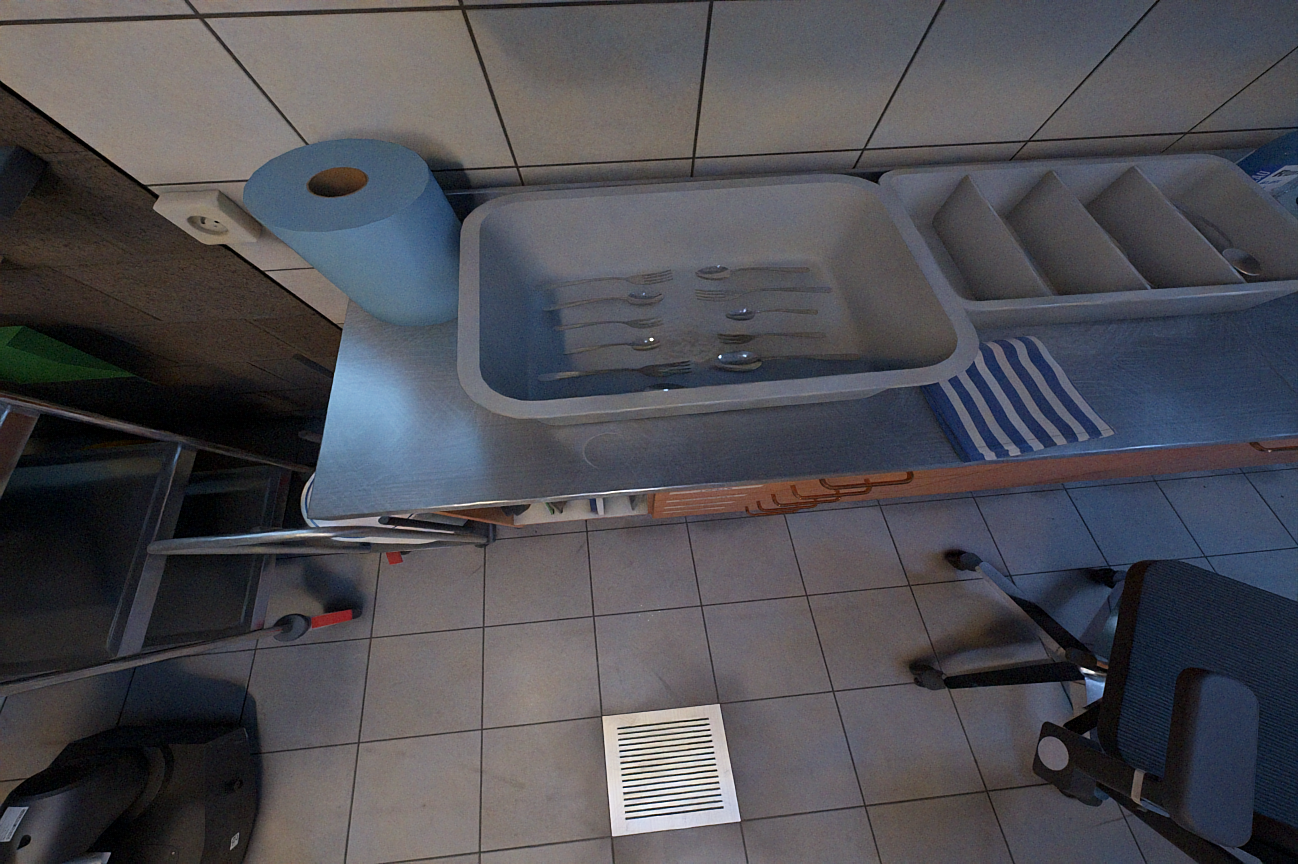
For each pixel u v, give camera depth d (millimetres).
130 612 787
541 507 1284
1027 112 625
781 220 622
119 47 458
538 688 1186
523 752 1125
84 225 674
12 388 1146
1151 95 617
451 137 585
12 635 775
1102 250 599
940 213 706
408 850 1041
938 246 706
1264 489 1444
